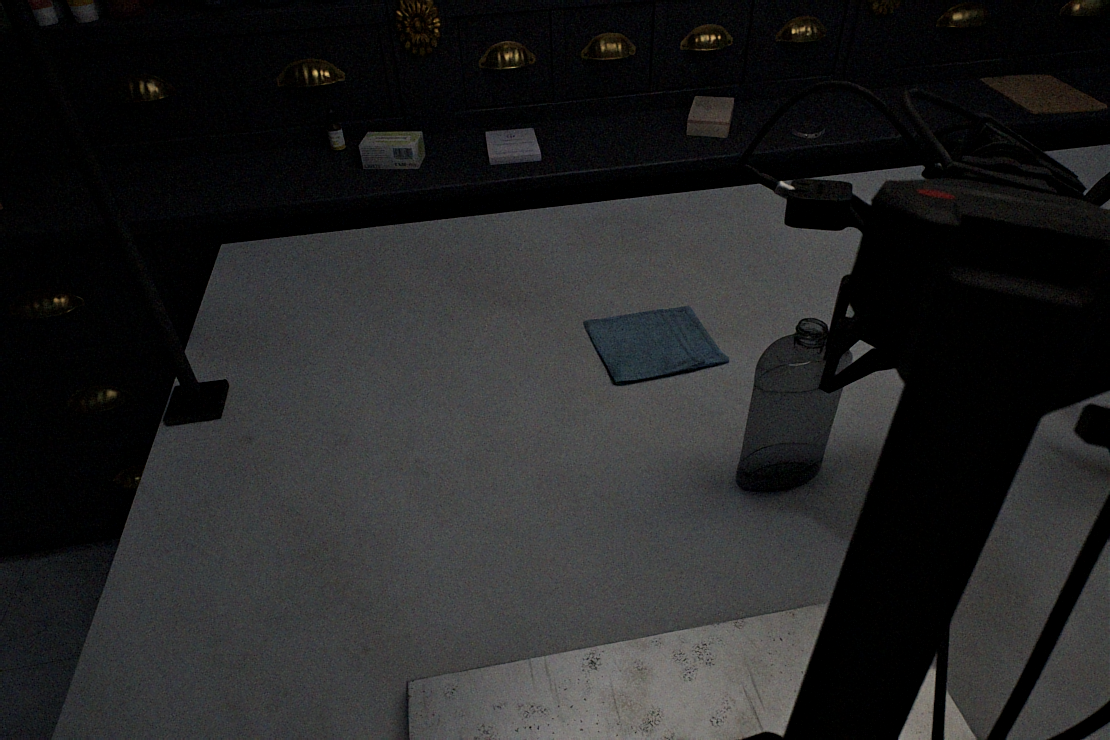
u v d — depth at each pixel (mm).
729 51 1413
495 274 1059
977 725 548
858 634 290
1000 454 242
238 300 1026
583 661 581
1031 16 1485
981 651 593
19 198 1224
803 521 699
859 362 601
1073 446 764
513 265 1076
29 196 1229
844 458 760
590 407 833
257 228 1222
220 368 908
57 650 1432
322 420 829
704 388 852
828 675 303
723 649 585
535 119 1414
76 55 1211
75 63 1218
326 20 1240
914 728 534
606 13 1327
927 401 247
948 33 1475
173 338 788
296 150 1347
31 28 588
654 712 548
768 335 927
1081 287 231
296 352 929
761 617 606
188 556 689
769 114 1414
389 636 619
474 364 899
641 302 992
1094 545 258
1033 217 236
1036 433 780
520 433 803
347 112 1349
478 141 1354
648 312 967
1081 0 1473
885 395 833
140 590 661
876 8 1393
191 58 1246
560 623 623
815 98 1474
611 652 586
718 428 800
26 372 1313
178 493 750
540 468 762
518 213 1202
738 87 1451
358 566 674
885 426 795
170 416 824
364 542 695
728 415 816
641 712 549
